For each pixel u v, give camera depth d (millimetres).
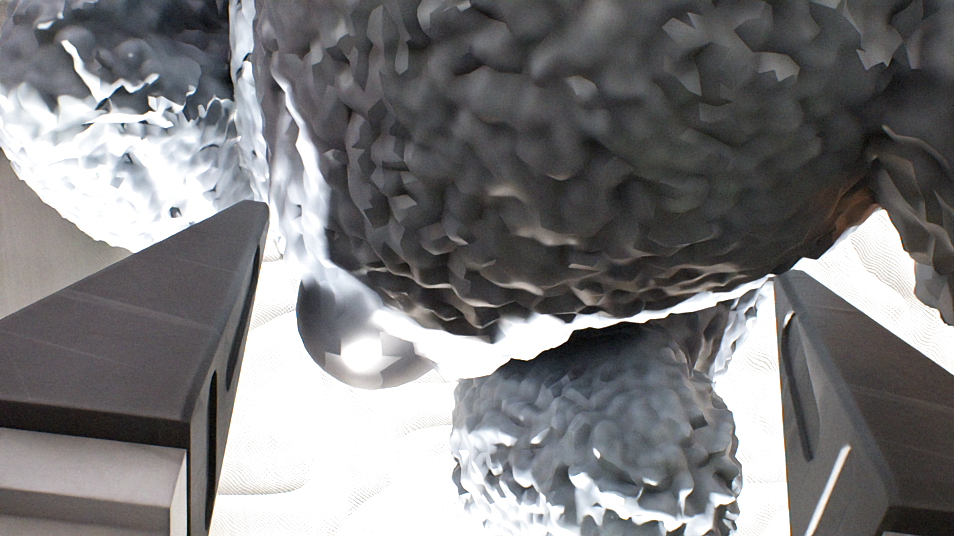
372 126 142
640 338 265
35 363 144
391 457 307
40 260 303
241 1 250
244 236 182
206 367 149
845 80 127
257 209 192
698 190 131
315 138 152
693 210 134
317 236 163
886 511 144
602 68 122
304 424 306
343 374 174
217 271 171
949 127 129
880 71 128
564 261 144
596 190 132
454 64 129
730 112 124
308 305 173
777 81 123
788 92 125
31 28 240
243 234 183
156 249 175
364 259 156
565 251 143
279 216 176
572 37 122
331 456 307
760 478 309
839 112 129
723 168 129
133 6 248
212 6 275
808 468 172
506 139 132
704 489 246
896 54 129
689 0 119
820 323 182
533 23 123
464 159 136
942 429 158
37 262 303
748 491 309
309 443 306
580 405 253
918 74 130
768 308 308
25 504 135
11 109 237
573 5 121
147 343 151
